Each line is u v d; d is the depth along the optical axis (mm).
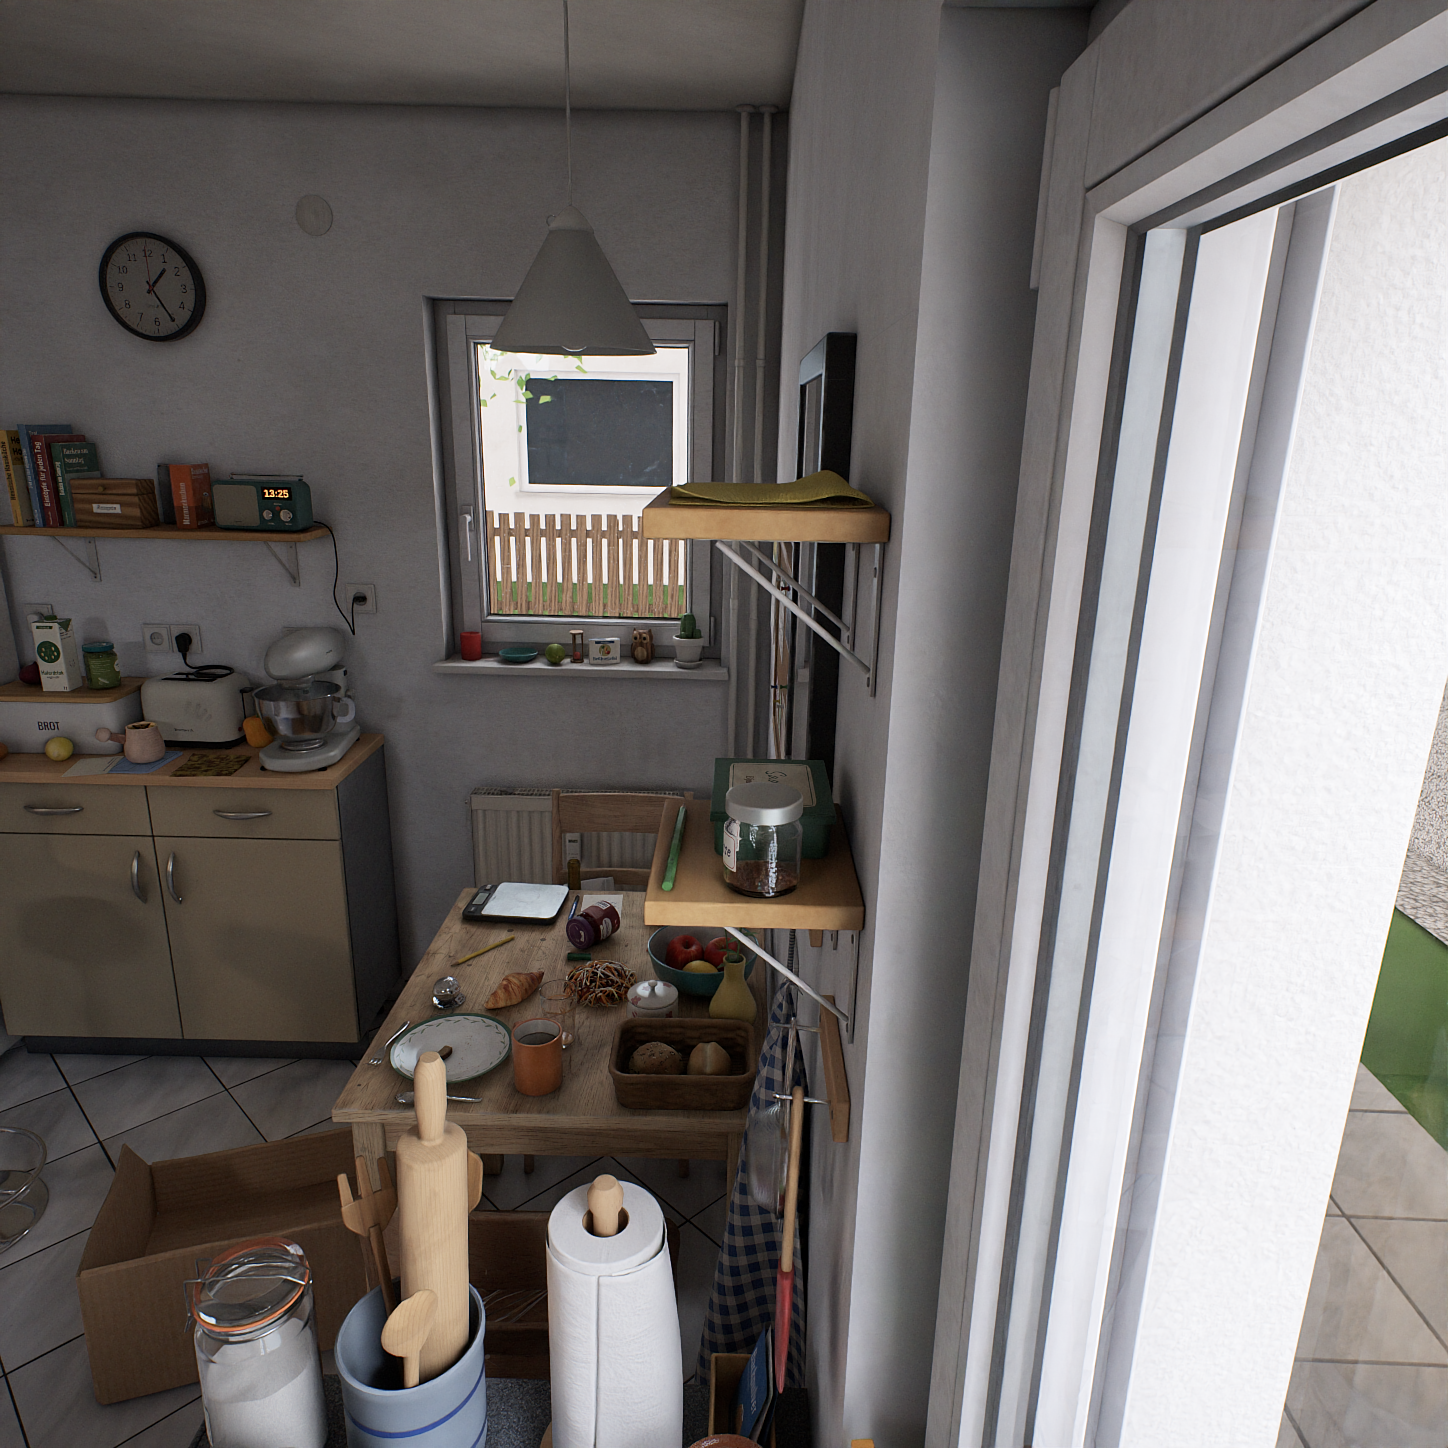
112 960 2827
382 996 3073
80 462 2720
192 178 2604
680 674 2890
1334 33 253
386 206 2613
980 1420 611
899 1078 669
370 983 2968
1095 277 433
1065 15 495
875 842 647
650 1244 876
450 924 2212
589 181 2586
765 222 2554
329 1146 2473
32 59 2295
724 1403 1030
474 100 2489
